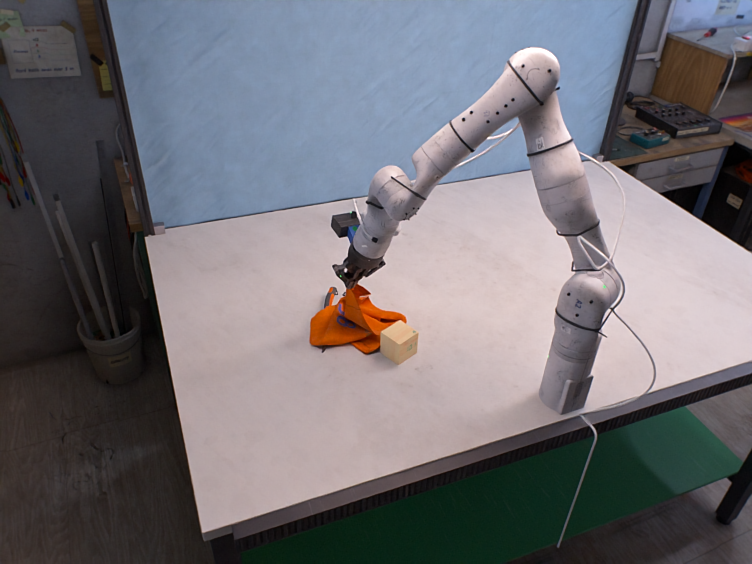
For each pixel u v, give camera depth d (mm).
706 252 1891
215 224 1928
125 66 1612
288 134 1883
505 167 2259
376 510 1874
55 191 2321
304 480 1192
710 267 1826
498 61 2010
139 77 1638
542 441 1295
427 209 2047
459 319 1596
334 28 1758
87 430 2379
